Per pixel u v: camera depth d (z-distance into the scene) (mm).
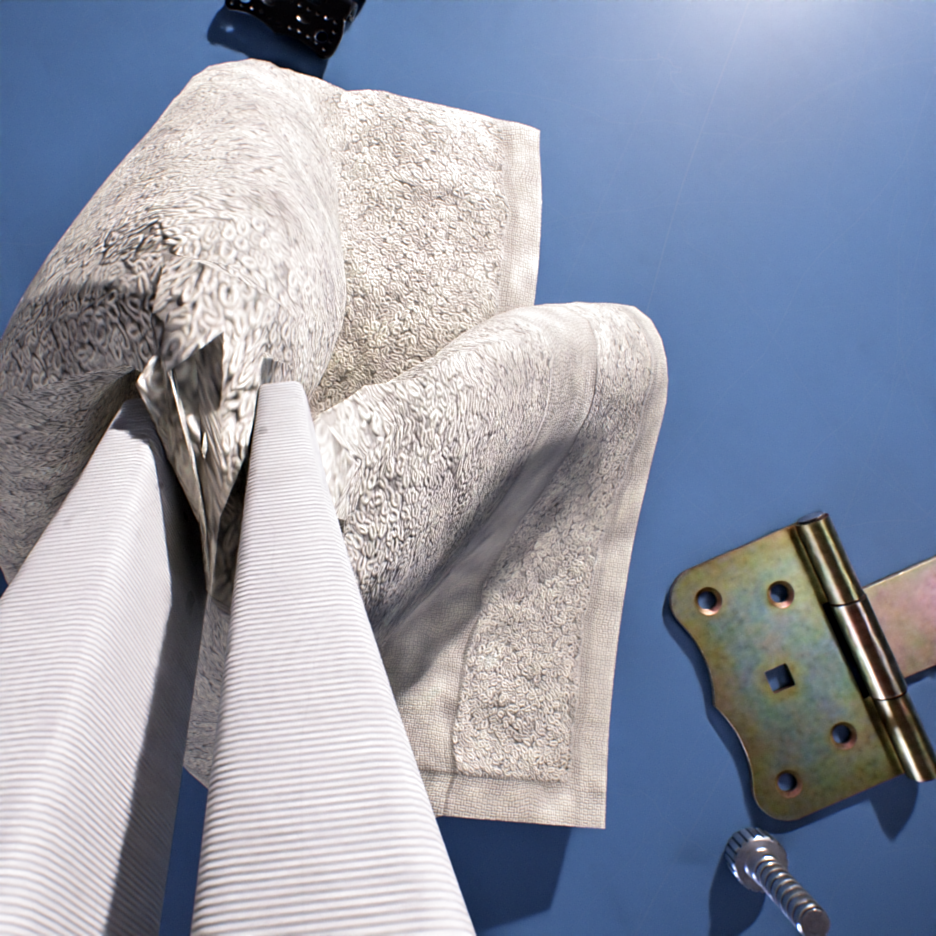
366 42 216
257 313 63
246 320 61
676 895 208
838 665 207
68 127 216
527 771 196
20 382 81
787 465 211
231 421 59
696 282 213
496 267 199
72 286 74
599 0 215
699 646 208
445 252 197
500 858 209
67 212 215
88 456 120
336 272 104
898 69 213
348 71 215
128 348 67
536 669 202
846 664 207
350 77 215
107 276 69
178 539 62
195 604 64
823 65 214
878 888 208
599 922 208
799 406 211
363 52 215
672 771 209
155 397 59
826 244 212
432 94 215
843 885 208
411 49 215
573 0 215
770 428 211
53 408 87
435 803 191
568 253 213
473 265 197
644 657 210
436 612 189
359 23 216
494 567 192
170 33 216
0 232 216
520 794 194
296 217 86
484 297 197
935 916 207
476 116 209
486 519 154
